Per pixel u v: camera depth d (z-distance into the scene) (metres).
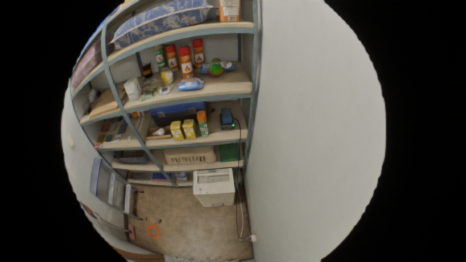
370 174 0.077
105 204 0.833
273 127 0.547
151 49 0.785
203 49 0.805
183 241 1.089
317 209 0.228
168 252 0.944
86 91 0.736
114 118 1.157
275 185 0.543
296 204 0.343
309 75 0.257
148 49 0.778
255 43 0.499
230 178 1.107
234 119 1.049
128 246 0.592
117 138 0.972
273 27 0.357
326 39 0.150
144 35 0.432
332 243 0.091
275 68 0.441
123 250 0.323
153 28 0.417
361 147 0.119
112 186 0.976
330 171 0.207
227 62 0.775
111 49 0.558
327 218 0.174
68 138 0.396
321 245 0.135
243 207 1.377
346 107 0.156
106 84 0.875
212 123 1.031
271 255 0.457
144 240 0.993
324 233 0.157
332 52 0.151
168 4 0.341
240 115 1.074
